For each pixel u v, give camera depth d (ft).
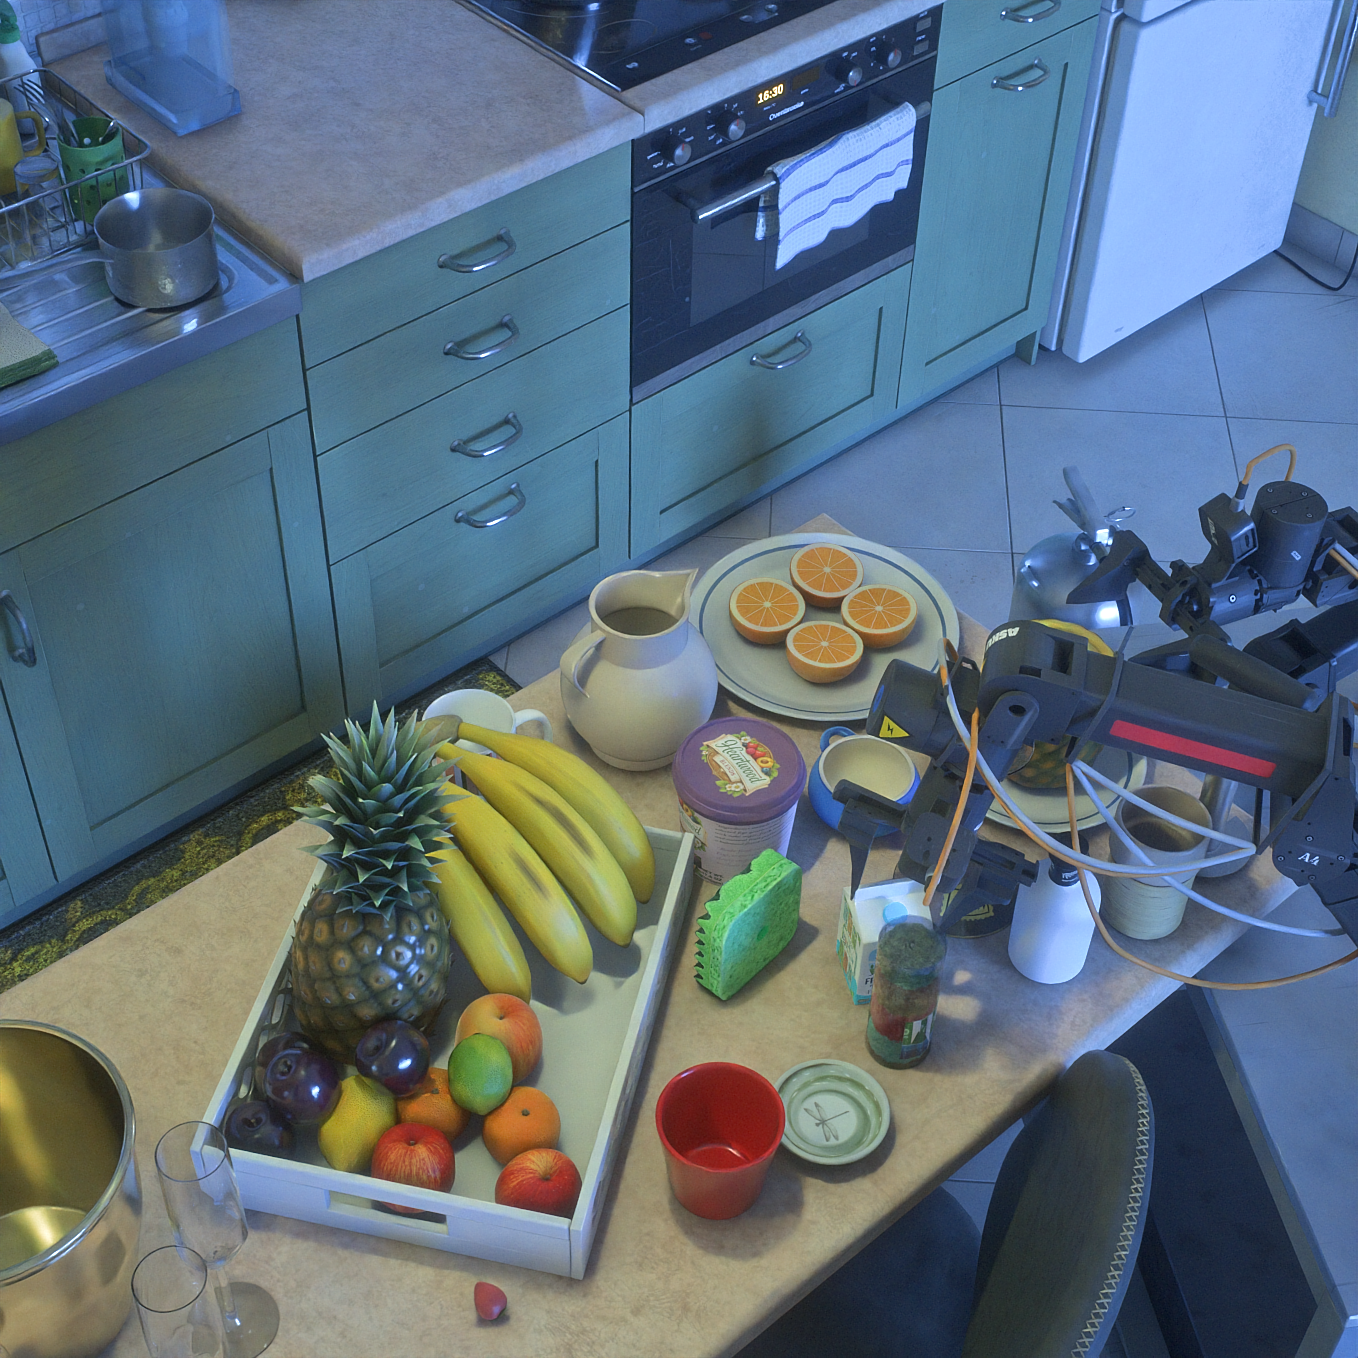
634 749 6.236
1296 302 13.396
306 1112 5.258
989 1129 5.566
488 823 5.538
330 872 5.881
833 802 6.147
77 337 8.158
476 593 10.364
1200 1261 7.406
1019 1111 5.640
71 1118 5.136
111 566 8.652
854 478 12.076
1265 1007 6.162
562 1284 5.201
